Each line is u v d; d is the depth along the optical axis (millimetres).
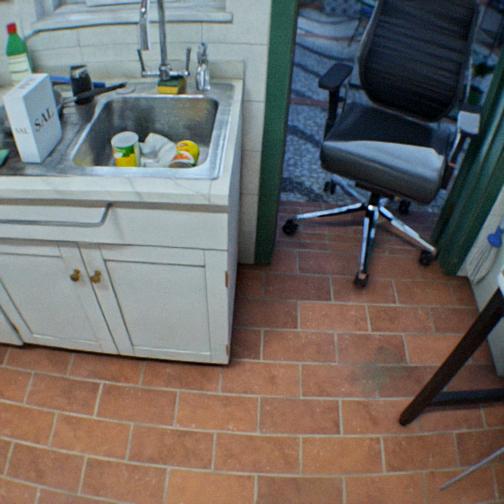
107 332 1407
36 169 963
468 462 1350
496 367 1614
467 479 1305
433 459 1369
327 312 1811
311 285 1907
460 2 1418
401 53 1595
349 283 1920
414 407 1346
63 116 1148
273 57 1253
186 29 1198
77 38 1213
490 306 936
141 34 927
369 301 1855
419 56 1570
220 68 1277
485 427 1441
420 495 1279
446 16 1478
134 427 1442
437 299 1868
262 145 1504
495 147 1475
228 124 1101
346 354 1675
